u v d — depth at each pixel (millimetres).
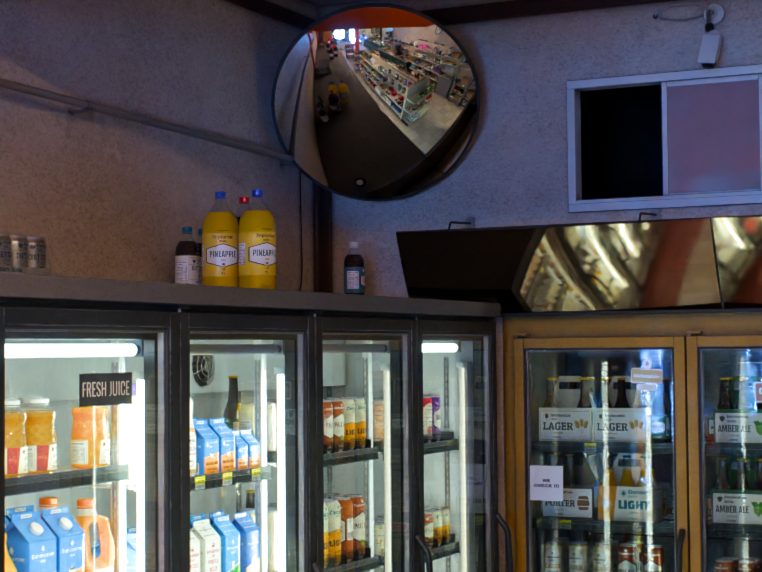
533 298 5338
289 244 5571
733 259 5004
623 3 5282
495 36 5507
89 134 4516
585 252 5187
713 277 5060
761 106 5088
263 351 4070
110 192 4601
